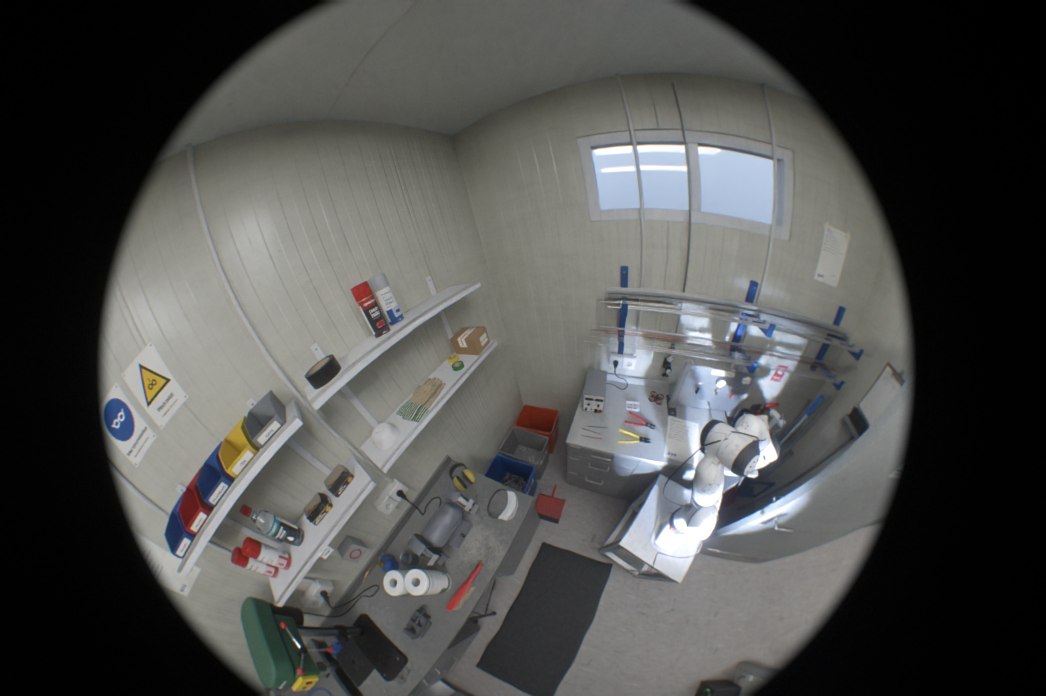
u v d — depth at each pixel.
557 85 0.381
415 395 0.843
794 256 0.297
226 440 0.235
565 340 1.377
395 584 0.524
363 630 0.346
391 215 0.651
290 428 0.331
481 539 0.787
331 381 0.432
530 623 0.773
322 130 0.259
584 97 0.399
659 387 1.182
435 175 0.760
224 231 0.163
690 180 0.464
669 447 0.855
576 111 0.467
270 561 0.209
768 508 0.308
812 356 0.393
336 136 0.314
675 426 0.933
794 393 0.554
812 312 0.323
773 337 0.560
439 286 0.973
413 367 0.914
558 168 0.710
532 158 0.719
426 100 0.381
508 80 0.347
